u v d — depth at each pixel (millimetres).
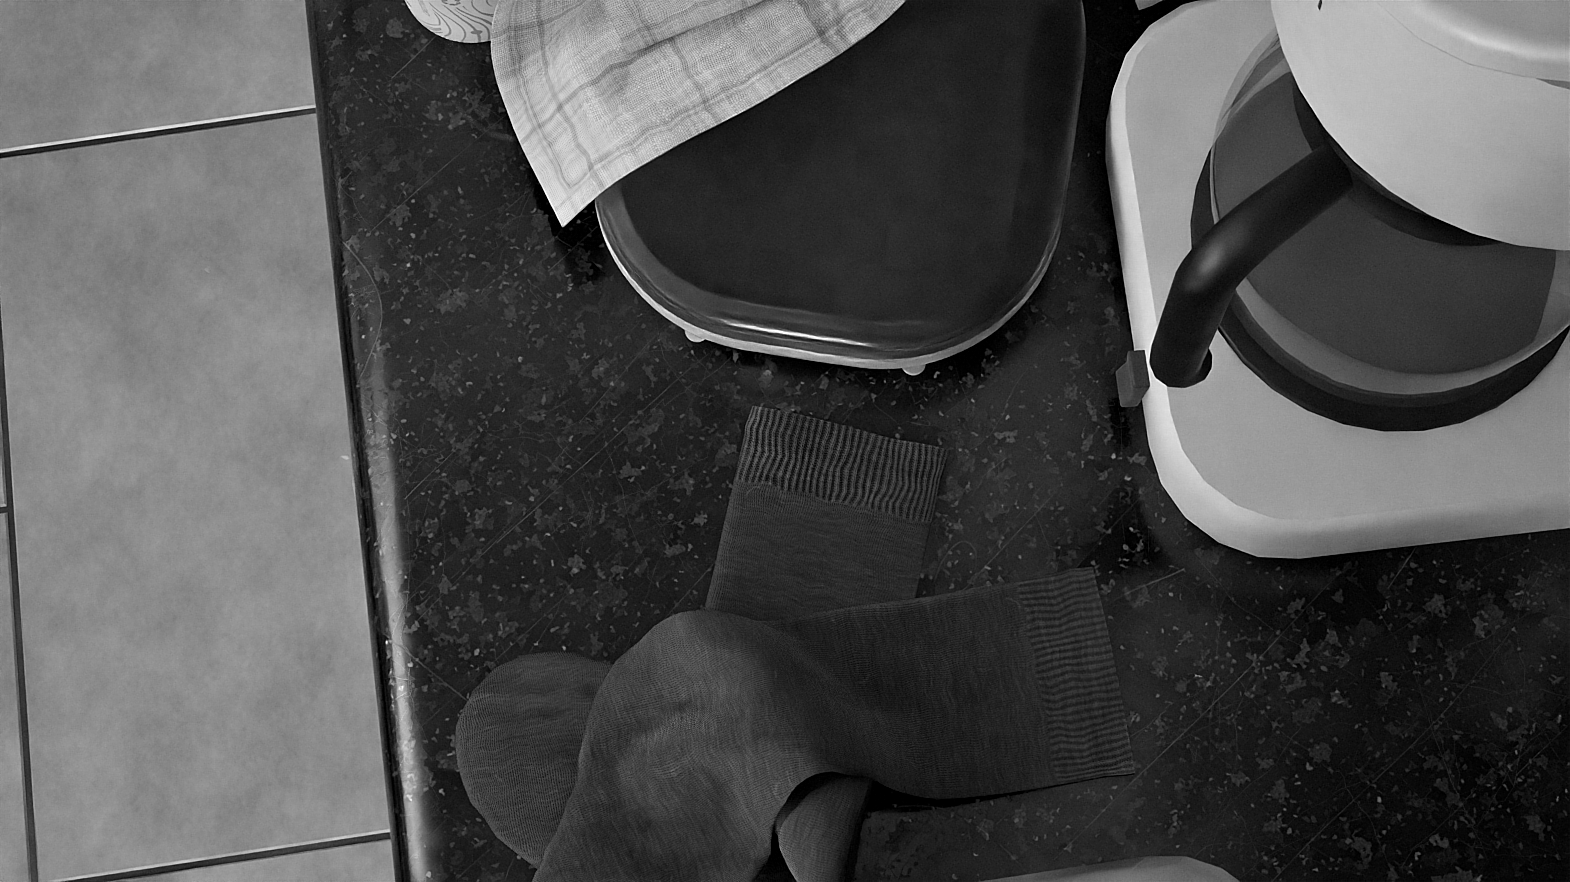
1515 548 975
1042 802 951
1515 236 766
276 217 2005
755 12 984
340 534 1936
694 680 946
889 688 959
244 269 1994
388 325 1003
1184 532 978
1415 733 956
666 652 952
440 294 1006
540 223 1014
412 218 1015
